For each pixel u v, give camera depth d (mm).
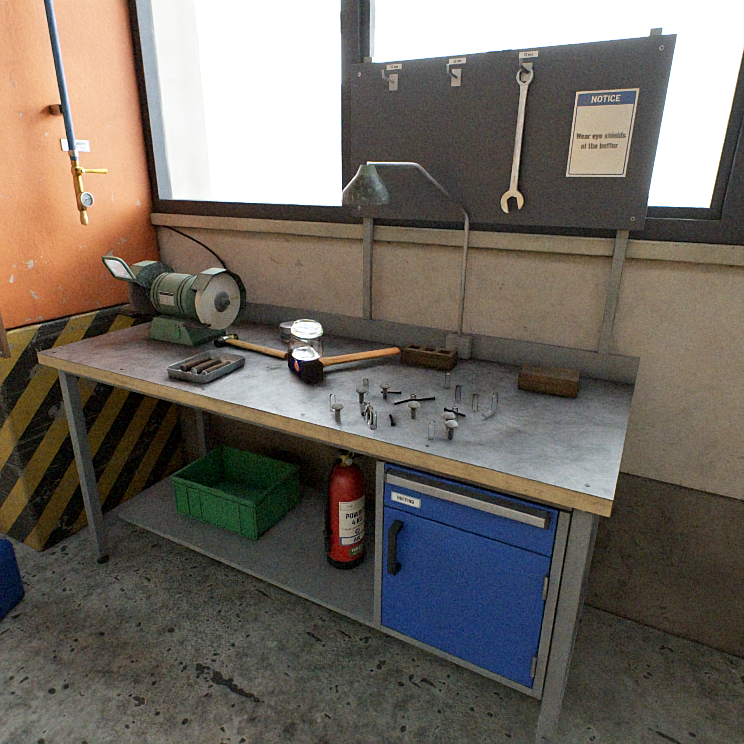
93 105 2040
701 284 1470
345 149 1841
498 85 1489
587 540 1099
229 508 1980
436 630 1362
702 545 1673
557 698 1251
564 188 1486
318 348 1577
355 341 1960
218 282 1833
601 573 1863
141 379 1578
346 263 1984
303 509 2160
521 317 1733
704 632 1751
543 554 1152
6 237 1847
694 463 1613
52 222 1977
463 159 1593
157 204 2331
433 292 1853
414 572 1340
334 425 1297
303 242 2047
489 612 1265
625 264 1544
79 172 1939
